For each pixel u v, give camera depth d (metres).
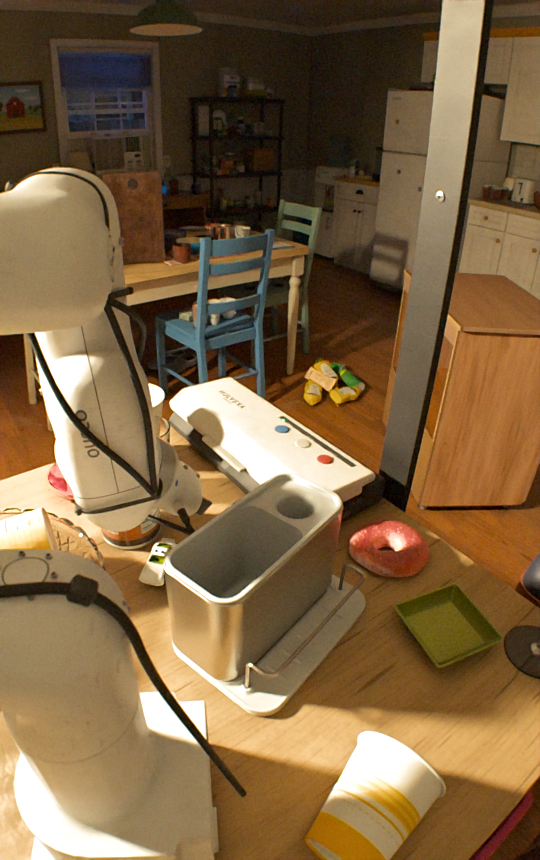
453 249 0.522
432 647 0.507
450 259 0.528
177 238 2.561
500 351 1.666
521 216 3.454
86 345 0.383
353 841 0.311
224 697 0.469
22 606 0.218
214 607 0.416
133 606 0.561
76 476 0.405
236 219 5.657
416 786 0.335
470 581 0.589
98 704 0.238
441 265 0.539
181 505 0.526
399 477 0.691
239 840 0.359
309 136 5.672
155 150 4.816
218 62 4.713
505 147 3.789
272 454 0.699
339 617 0.539
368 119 4.936
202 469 0.780
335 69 5.036
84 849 0.292
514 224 3.522
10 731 0.257
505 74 3.408
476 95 0.442
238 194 5.528
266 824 0.370
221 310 2.362
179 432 0.851
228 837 0.361
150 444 0.404
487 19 0.407
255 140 5.344
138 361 0.420
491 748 0.415
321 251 5.558
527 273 3.560
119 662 0.244
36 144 4.170
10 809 0.370
